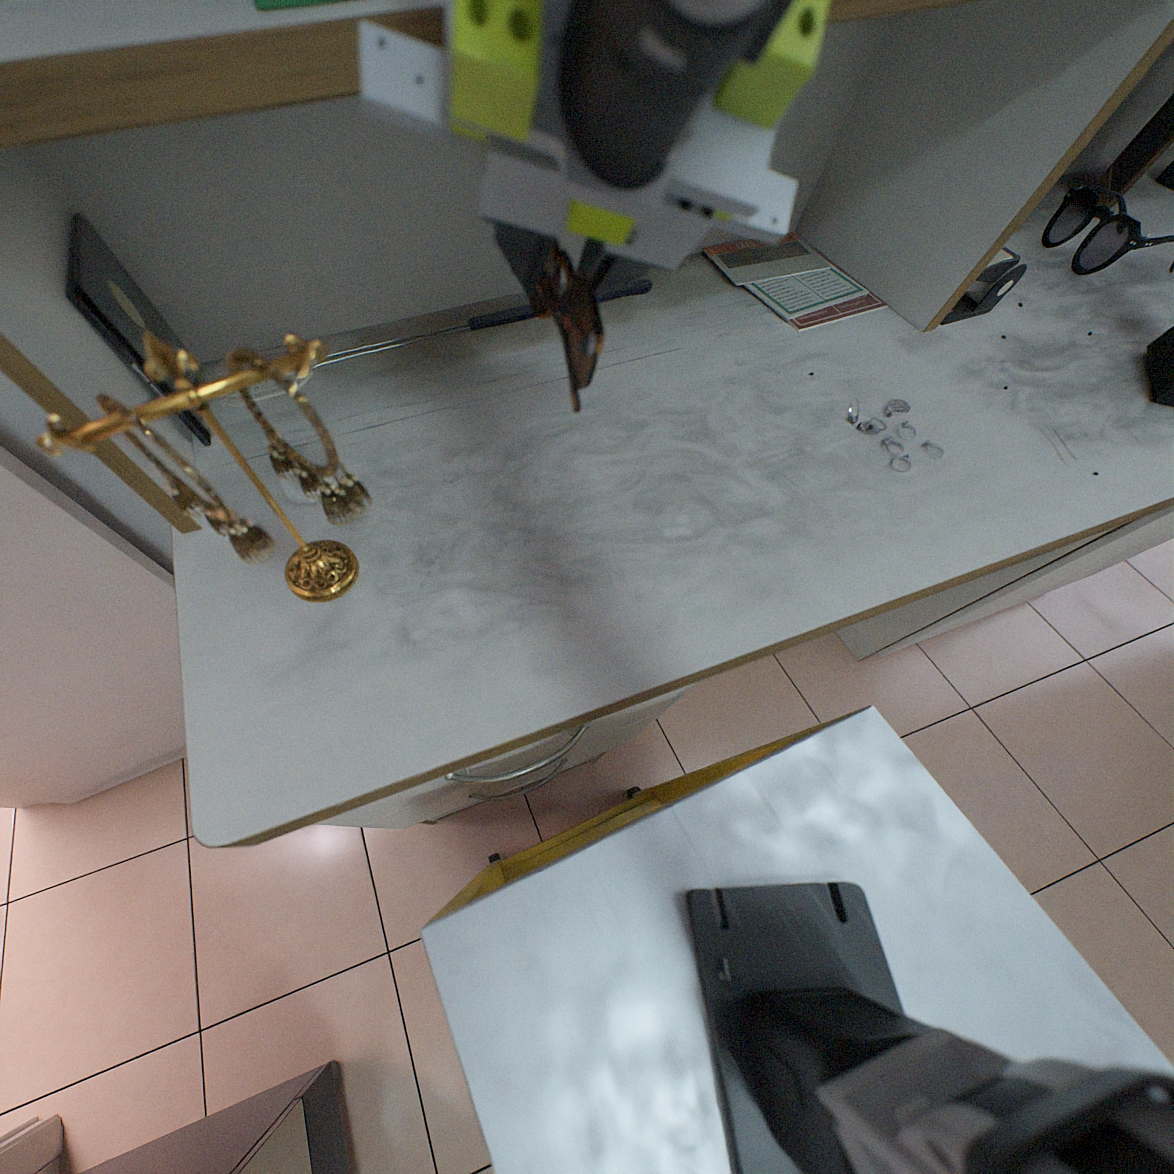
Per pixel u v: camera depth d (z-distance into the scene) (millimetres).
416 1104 776
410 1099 779
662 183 157
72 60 166
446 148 381
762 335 467
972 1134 124
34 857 947
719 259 514
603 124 136
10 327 231
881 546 352
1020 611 1170
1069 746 1022
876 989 249
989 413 414
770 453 396
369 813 448
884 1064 180
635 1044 248
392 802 438
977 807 969
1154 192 585
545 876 283
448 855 940
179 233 370
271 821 272
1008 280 445
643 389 433
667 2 105
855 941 258
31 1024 828
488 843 949
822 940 259
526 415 419
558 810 976
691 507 371
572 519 367
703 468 389
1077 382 431
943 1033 184
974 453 393
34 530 462
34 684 640
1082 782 988
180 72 176
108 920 897
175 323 420
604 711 315
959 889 278
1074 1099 118
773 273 501
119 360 329
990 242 396
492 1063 245
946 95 391
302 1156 594
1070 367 440
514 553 353
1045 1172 111
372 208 398
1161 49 299
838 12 227
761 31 122
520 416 419
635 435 407
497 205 173
